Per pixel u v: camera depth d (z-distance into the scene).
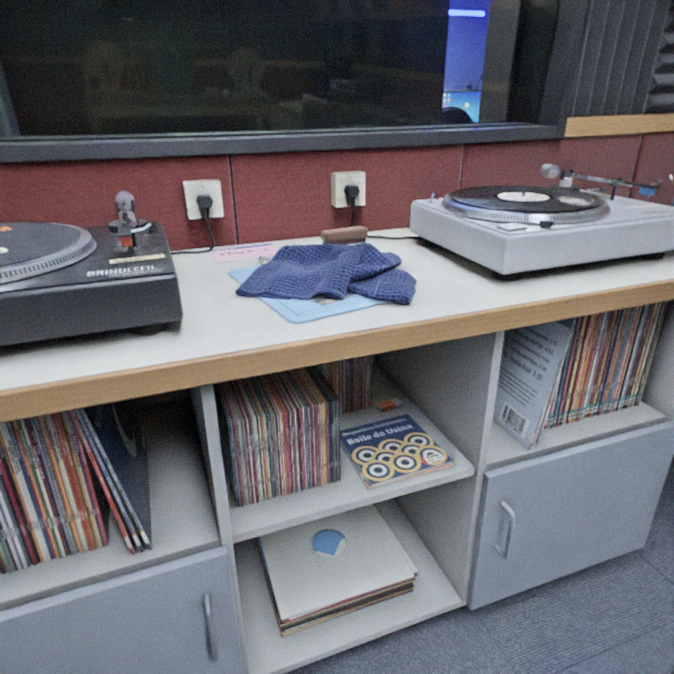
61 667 0.813
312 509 0.922
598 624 1.192
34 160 0.994
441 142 1.273
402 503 1.405
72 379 0.628
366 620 1.126
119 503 0.789
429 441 1.083
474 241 0.960
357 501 0.943
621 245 0.970
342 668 1.104
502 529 1.082
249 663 1.046
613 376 1.149
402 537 1.334
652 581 1.296
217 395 0.972
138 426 1.071
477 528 1.072
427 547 1.296
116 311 0.691
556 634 1.170
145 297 0.697
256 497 0.932
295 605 1.094
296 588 1.131
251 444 0.883
